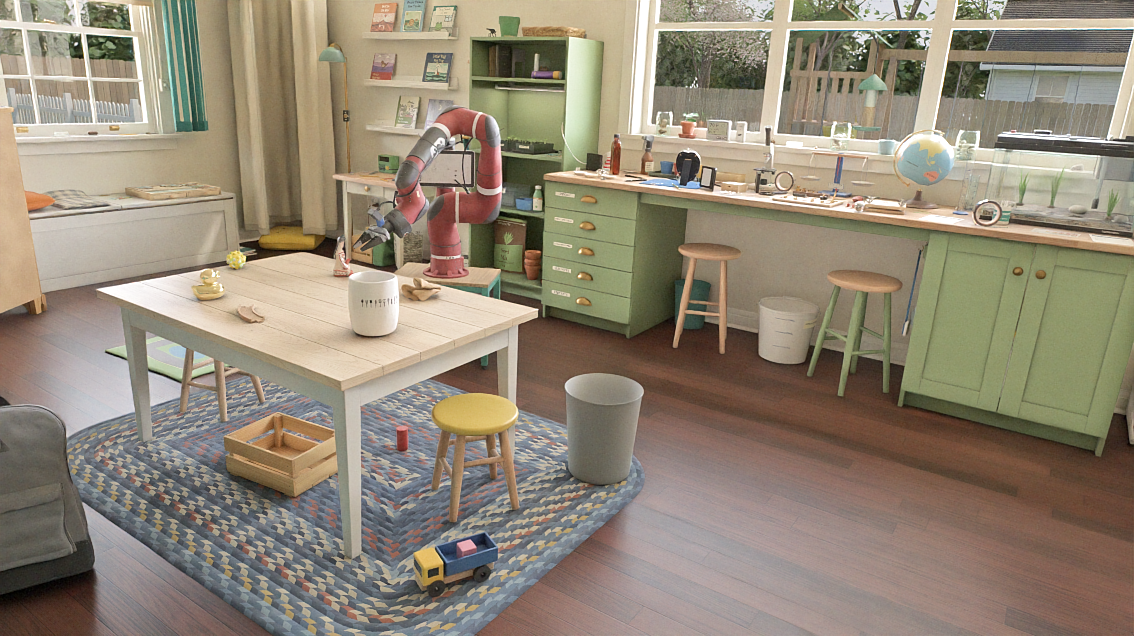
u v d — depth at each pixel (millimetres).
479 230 4686
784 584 1972
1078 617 1896
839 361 3665
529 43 4397
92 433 2601
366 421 2786
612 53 4194
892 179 3512
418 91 5086
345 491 1935
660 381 3311
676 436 2790
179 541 2030
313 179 5297
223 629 1724
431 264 3341
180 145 5128
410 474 2428
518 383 3218
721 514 2287
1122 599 1974
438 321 2235
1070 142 2800
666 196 3565
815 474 2555
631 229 3686
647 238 3804
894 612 1884
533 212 4339
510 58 4487
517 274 4661
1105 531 2289
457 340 2097
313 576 1913
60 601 1790
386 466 2474
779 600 1909
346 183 5064
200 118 5020
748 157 3869
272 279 2609
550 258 4010
